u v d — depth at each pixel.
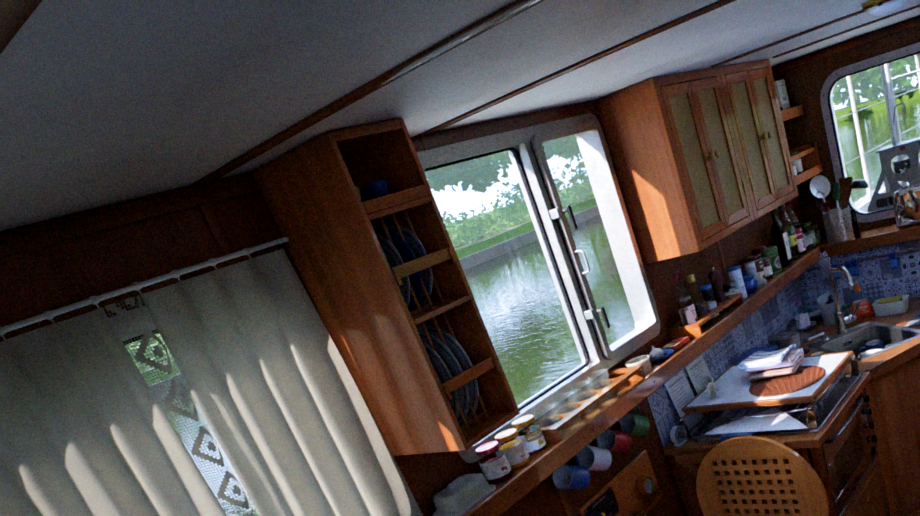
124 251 1.352
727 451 2.626
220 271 1.465
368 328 1.628
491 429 1.747
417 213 1.637
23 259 1.221
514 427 2.120
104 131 0.859
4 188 0.937
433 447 1.736
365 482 1.775
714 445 2.727
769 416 2.731
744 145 2.914
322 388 1.665
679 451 2.818
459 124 1.973
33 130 0.754
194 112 0.926
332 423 1.697
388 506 1.819
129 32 0.600
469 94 1.542
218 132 1.085
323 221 1.521
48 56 0.584
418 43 0.983
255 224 1.560
